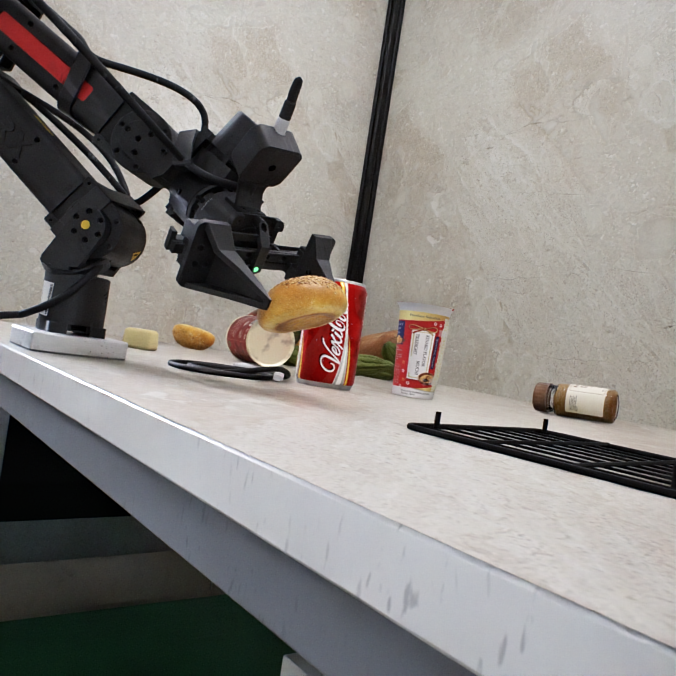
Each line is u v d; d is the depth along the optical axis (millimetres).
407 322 785
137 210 684
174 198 641
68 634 1169
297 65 1454
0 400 659
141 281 1287
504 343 1233
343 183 1558
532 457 369
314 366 716
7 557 1309
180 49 1292
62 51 642
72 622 1215
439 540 179
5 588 1352
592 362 1088
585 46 1173
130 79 1240
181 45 1293
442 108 1440
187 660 1143
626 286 1058
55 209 664
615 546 203
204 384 534
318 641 229
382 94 1567
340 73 1525
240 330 990
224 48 1347
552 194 1190
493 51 1344
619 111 1105
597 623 141
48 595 1407
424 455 331
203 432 297
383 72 1571
